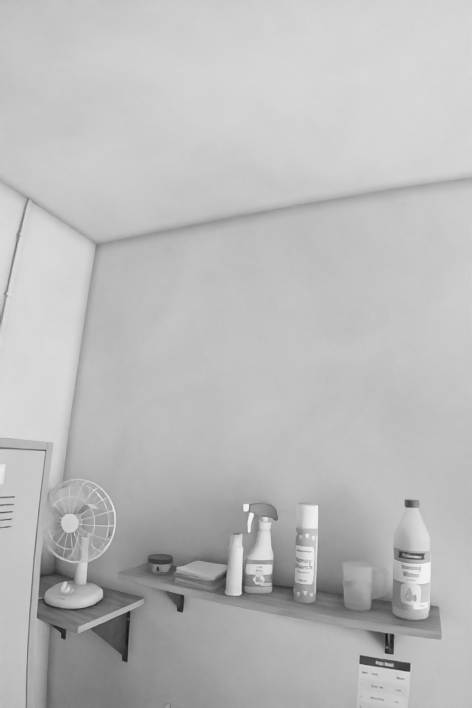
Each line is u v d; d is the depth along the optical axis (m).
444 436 1.054
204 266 1.480
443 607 0.960
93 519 1.223
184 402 1.384
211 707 1.115
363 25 0.749
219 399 1.335
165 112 1.012
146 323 1.525
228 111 1.002
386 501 1.073
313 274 1.305
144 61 0.861
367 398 1.153
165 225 1.558
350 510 1.103
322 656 1.040
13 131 1.075
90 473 1.472
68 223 1.569
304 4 0.716
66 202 1.427
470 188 1.167
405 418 1.102
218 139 1.102
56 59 0.850
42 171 1.254
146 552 1.313
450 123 0.978
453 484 1.019
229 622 1.158
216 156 1.170
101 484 1.442
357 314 1.219
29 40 0.796
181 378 1.410
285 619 1.100
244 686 1.096
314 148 1.115
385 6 0.703
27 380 1.395
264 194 1.338
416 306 1.157
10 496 0.859
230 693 1.105
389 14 0.718
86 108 0.999
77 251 1.631
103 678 1.268
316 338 1.252
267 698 1.064
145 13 0.746
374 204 1.277
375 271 1.227
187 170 1.238
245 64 0.863
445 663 0.925
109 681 1.258
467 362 1.071
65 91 0.943
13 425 1.334
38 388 1.437
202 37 0.799
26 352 1.395
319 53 0.823
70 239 1.597
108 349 1.570
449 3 0.675
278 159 1.169
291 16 0.743
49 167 1.235
